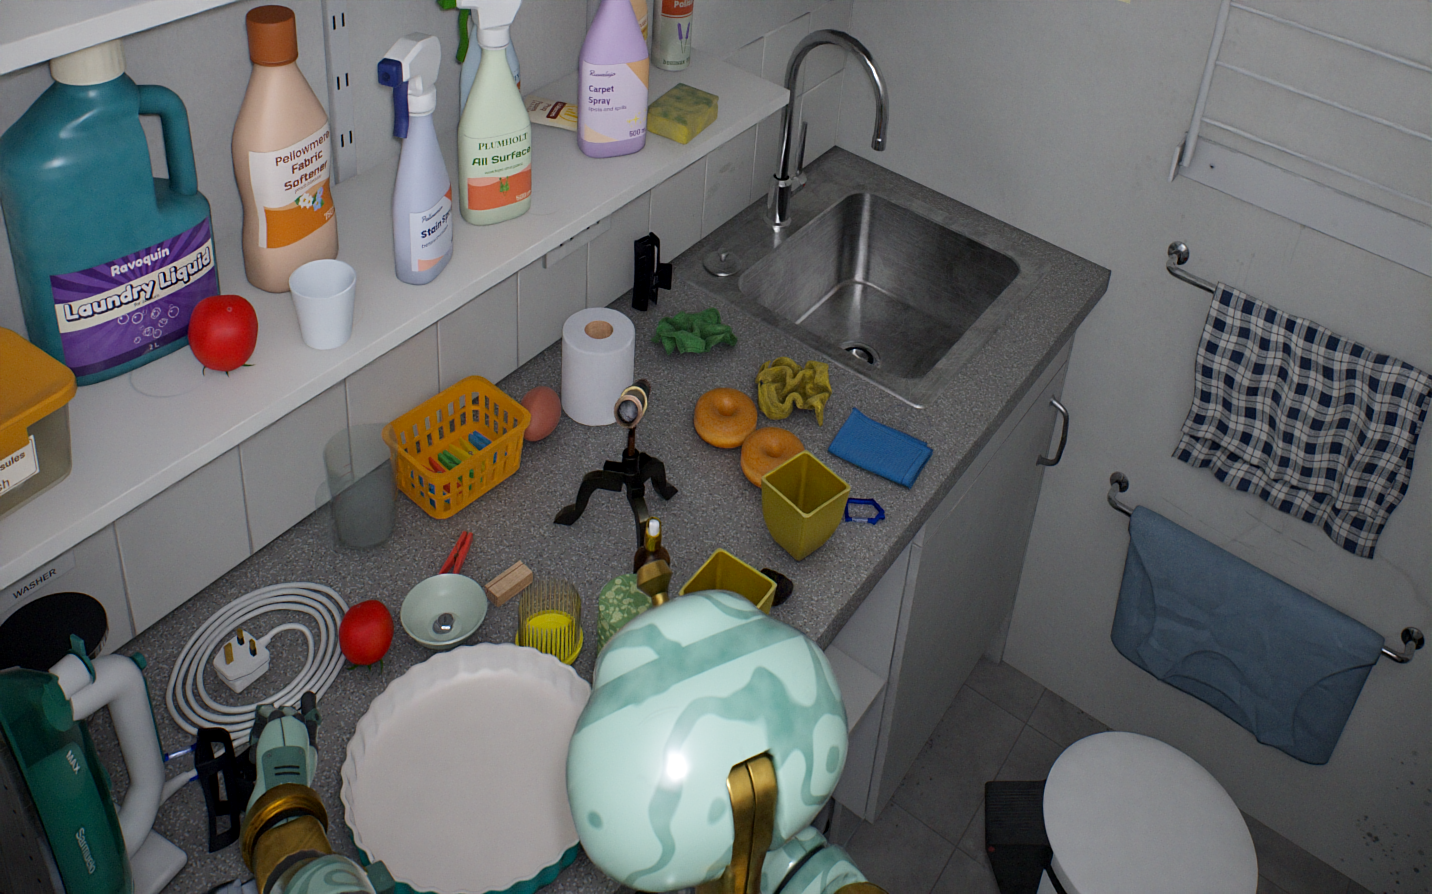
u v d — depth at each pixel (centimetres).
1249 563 228.5
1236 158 210.9
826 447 182.8
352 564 154.8
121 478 105.2
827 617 157.0
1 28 86.2
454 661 140.8
